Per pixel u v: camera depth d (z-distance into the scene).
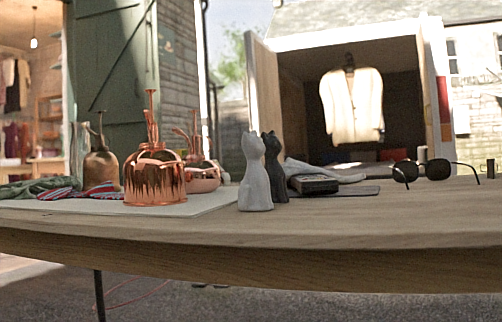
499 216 0.332
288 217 0.463
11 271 2.739
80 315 1.919
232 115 10.153
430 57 2.484
